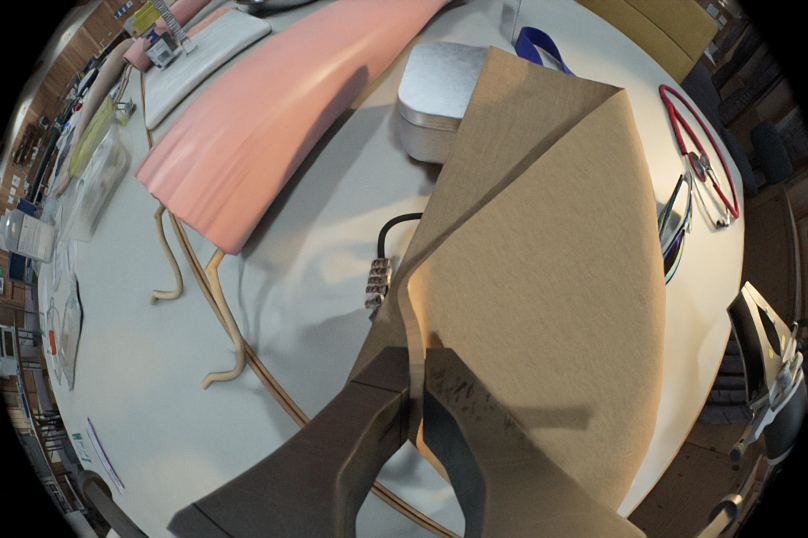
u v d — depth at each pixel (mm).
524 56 198
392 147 185
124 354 158
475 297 104
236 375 150
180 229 180
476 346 103
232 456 143
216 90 99
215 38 217
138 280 172
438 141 143
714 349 143
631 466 72
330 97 141
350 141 188
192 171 93
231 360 159
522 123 115
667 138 191
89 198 169
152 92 205
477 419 55
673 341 150
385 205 176
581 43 221
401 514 135
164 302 168
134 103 240
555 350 92
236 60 225
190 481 134
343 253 171
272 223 177
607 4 331
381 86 199
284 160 137
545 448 87
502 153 119
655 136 191
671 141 191
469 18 225
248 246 174
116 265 177
